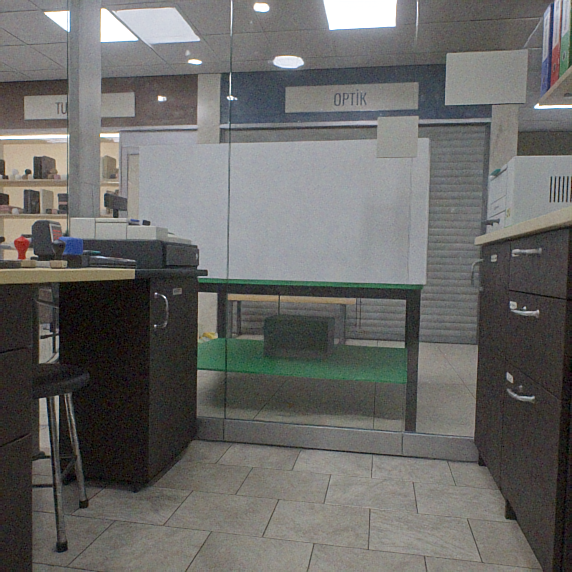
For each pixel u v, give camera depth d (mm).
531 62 5046
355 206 2296
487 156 5134
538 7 3998
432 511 1584
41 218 6471
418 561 1311
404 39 4609
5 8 4218
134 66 5378
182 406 1924
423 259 2243
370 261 2300
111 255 1719
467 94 1940
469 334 5261
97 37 2353
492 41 4606
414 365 2294
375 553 1343
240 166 2402
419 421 2524
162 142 5722
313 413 2618
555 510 1073
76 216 2253
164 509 1556
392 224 2269
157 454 1716
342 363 2768
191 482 1753
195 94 5592
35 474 1790
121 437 1661
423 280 2247
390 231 2272
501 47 4725
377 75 5259
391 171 2261
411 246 2258
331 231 2331
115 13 4258
